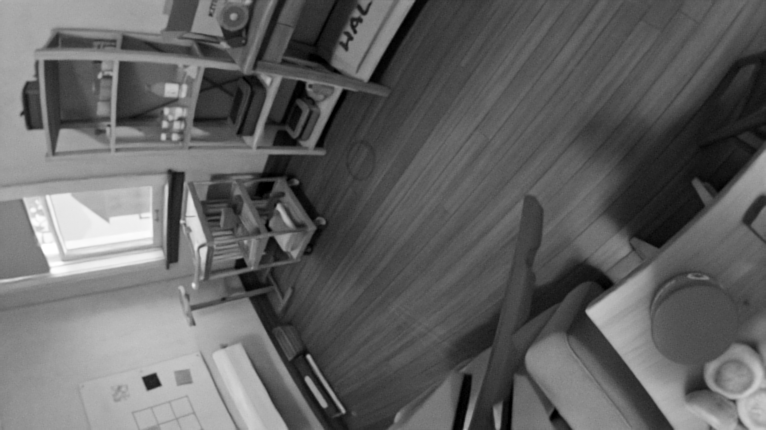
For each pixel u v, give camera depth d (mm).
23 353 1314
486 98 1124
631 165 795
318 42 1524
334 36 1393
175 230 2043
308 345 2384
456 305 1358
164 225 1963
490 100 1113
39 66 619
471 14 1084
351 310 1908
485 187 1191
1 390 1053
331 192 1888
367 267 1750
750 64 413
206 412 1801
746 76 467
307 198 2083
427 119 1335
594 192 897
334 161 1831
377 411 1881
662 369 269
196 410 1775
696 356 206
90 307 1862
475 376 713
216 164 1861
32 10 608
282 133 1964
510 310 61
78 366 1526
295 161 2138
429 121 1330
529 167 1052
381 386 1810
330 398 2156
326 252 2008
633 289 299
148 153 1176
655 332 240
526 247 66
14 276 1334
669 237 731
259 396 1904
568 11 820
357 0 1247
